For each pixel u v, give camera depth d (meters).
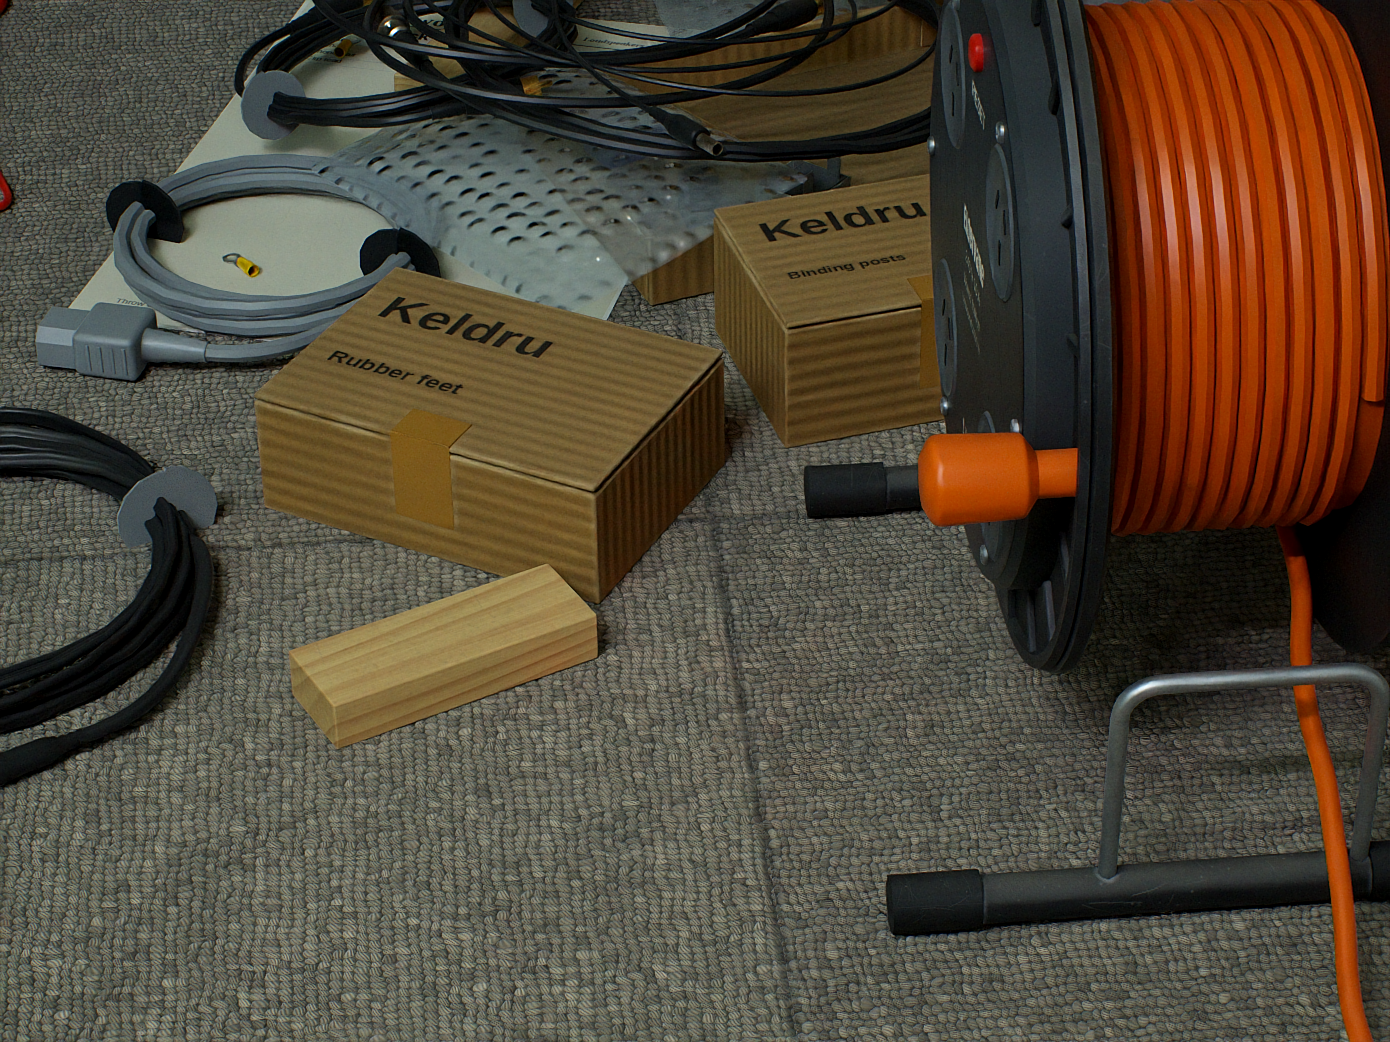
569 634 1.230
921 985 1.103
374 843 1.162
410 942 1.122
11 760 1.184
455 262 1.464
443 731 1.210
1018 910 1.115
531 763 1.195
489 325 1.329
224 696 1.228
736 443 1.352
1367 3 1.063
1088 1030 1.085
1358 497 1.110
